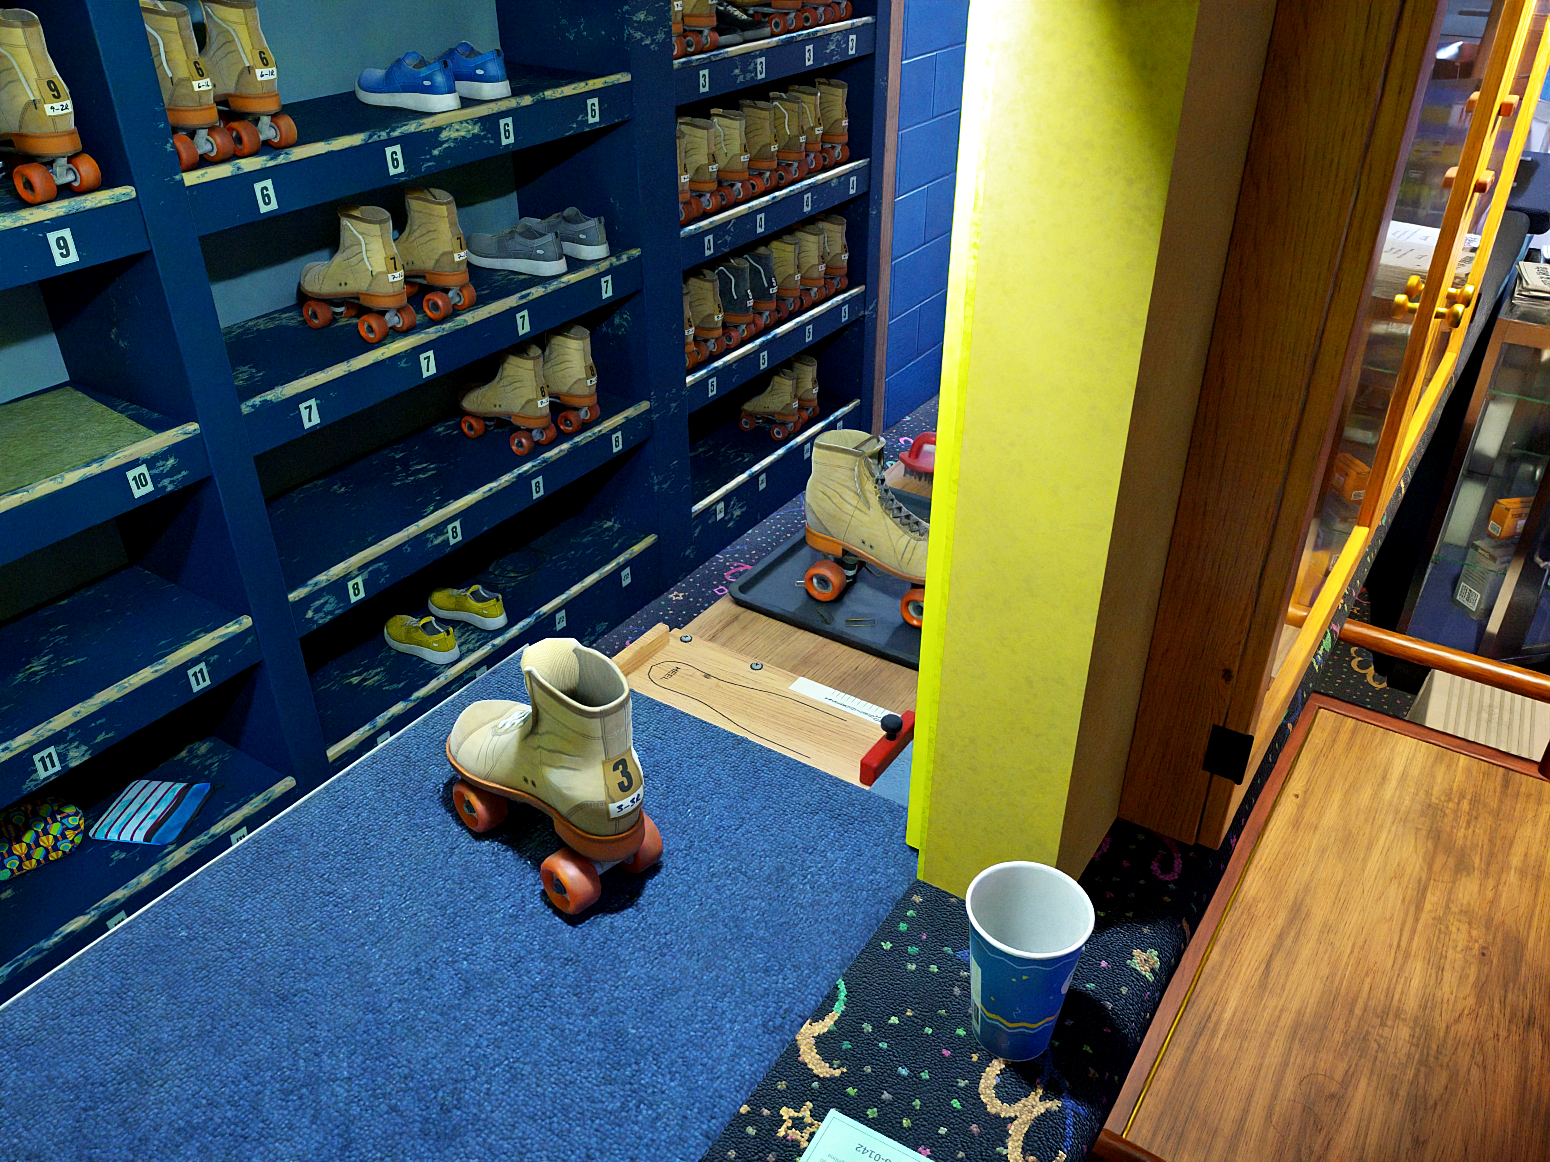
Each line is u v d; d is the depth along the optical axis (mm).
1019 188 748
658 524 3284
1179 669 1035
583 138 2840
